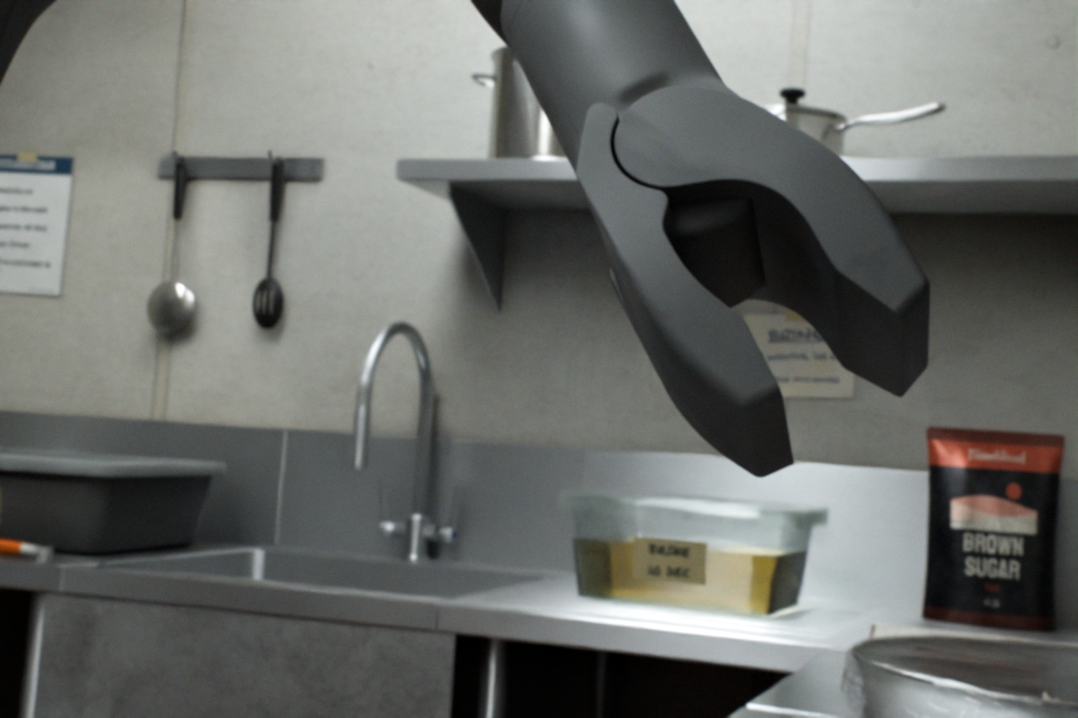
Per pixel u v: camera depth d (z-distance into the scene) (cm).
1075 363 242.1
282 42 294.3
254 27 296.6
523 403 272.2
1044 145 246.2
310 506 282.9
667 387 54.8
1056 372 242.9
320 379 286.1
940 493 229.6
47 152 310.2
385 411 281.1
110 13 307.7
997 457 228.7
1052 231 244.8
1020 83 248.2
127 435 297.1
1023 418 243.9
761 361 48.1
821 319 54.5
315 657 212.3
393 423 280.4
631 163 51.6
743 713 135.7
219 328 294.1
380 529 272.5
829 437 253.7
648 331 51.6
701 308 48.8
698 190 51.1
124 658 222.3
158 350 298.2
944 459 230.4
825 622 214.4
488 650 207.9
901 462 249.6
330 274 287.1
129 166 303.6
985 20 250.8
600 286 269.1
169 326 293.2
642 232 50.2
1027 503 226.5
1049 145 246.0
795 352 256.3
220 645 217.4
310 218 289.4
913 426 249.4
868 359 52.6
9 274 310.4
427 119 282.9
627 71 54.6
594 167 51.9
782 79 261.1
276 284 286.3
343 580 266.7
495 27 61.4
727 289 55.0
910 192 232.4
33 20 71.6
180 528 265.4
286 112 292.9
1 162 313.1
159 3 304.1
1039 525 226.0
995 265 247.2
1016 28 249.1
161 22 303.6
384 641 209.1
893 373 52.1
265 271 291.7
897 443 250.0
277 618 214.8
